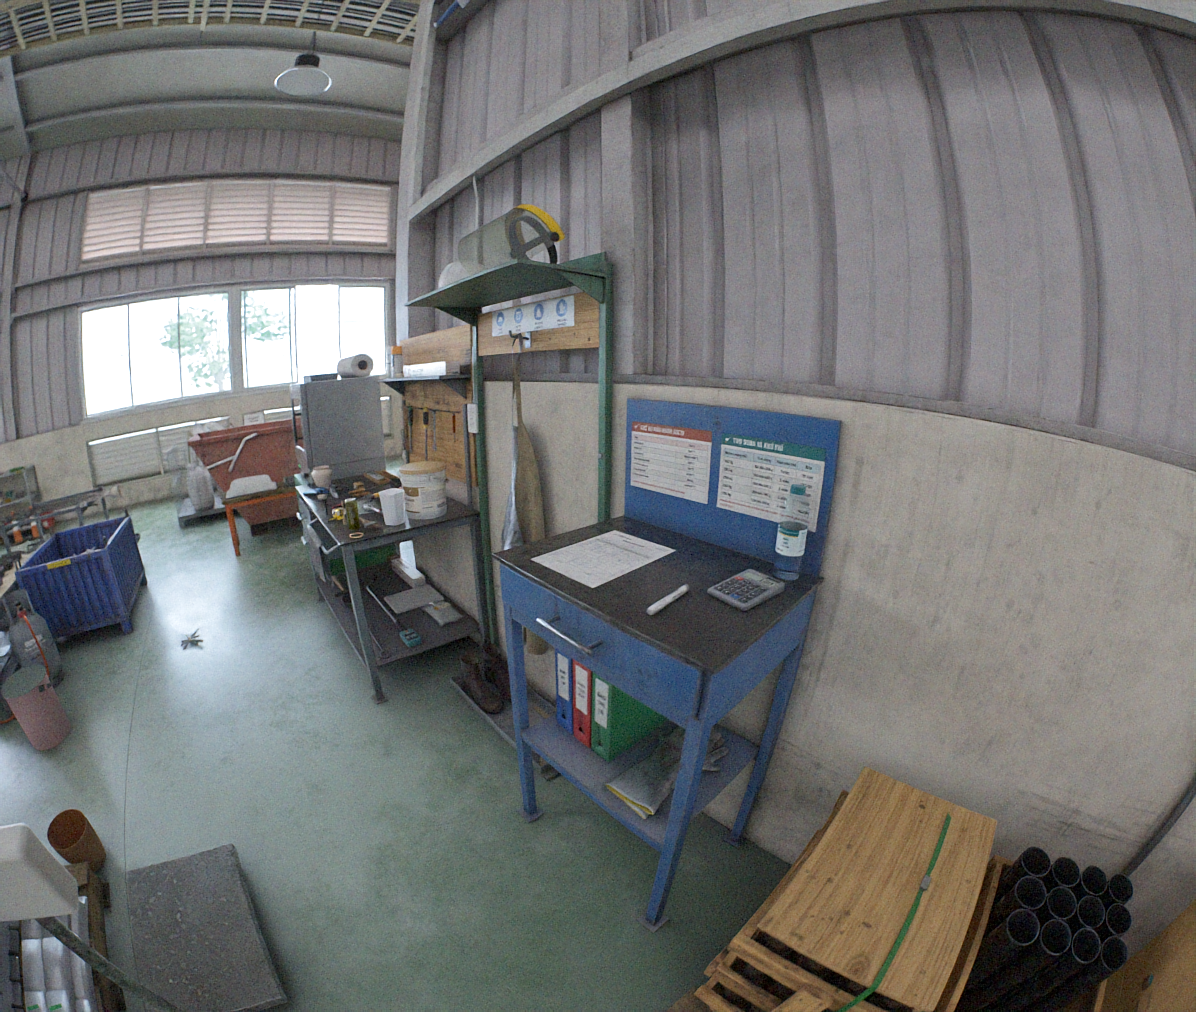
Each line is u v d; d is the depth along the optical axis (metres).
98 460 4.629
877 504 0.853
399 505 1.932
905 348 0.865
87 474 4.495
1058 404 0.614
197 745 1.451
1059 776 0.533
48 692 1.132
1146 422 0.452
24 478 3.451
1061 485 0.547
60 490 4.175
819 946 0.441
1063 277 0.533
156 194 4.159
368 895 1.015
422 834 1.285
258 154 5.123
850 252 0.897
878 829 0.636
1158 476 0.381
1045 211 0.512
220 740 1.520
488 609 2.217
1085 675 0.513
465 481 2.165
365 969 0.766
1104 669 0.479
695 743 0.747
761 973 0.541
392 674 2.174
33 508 2.396
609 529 1.304
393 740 1.724
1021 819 0.590
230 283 5.599
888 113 0.694
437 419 2.286
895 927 0.429
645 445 1.295
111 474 4.827
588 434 1.488
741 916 0.976
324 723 1.764
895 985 0.329
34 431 3.761
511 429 1.818
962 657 0.735
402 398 2.621
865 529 0.882
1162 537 0.381
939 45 0.506
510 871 1.175
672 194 1.222
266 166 5.304
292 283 6.309
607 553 1.132
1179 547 0.349
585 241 1.538
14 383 3.320
